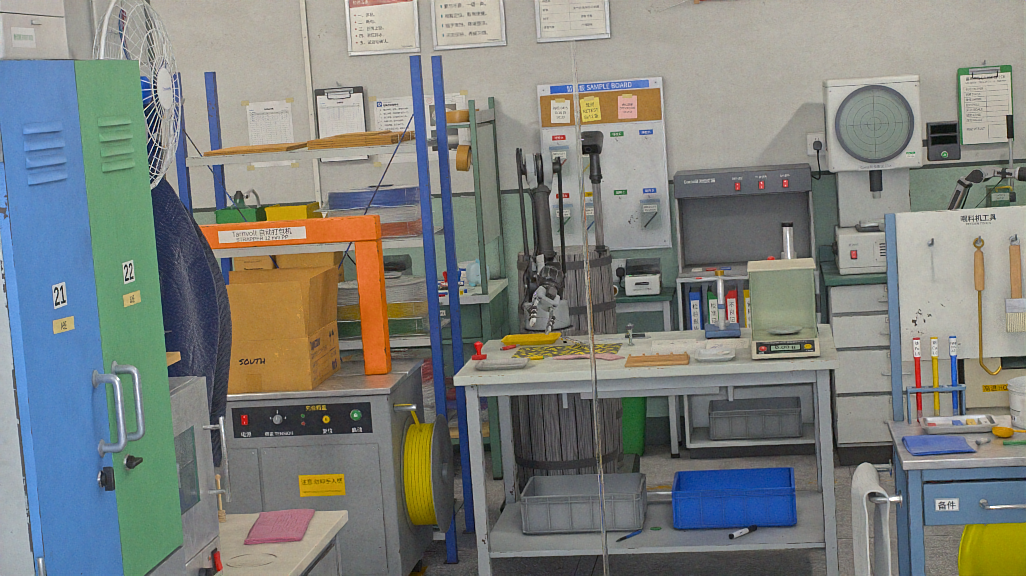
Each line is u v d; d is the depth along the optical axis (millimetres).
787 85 7811
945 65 7710
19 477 2529
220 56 8138
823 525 5746
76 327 2701
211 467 3537
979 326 4101
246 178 8194
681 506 5801
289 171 8163
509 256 8075
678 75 7870
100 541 2751
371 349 5923
